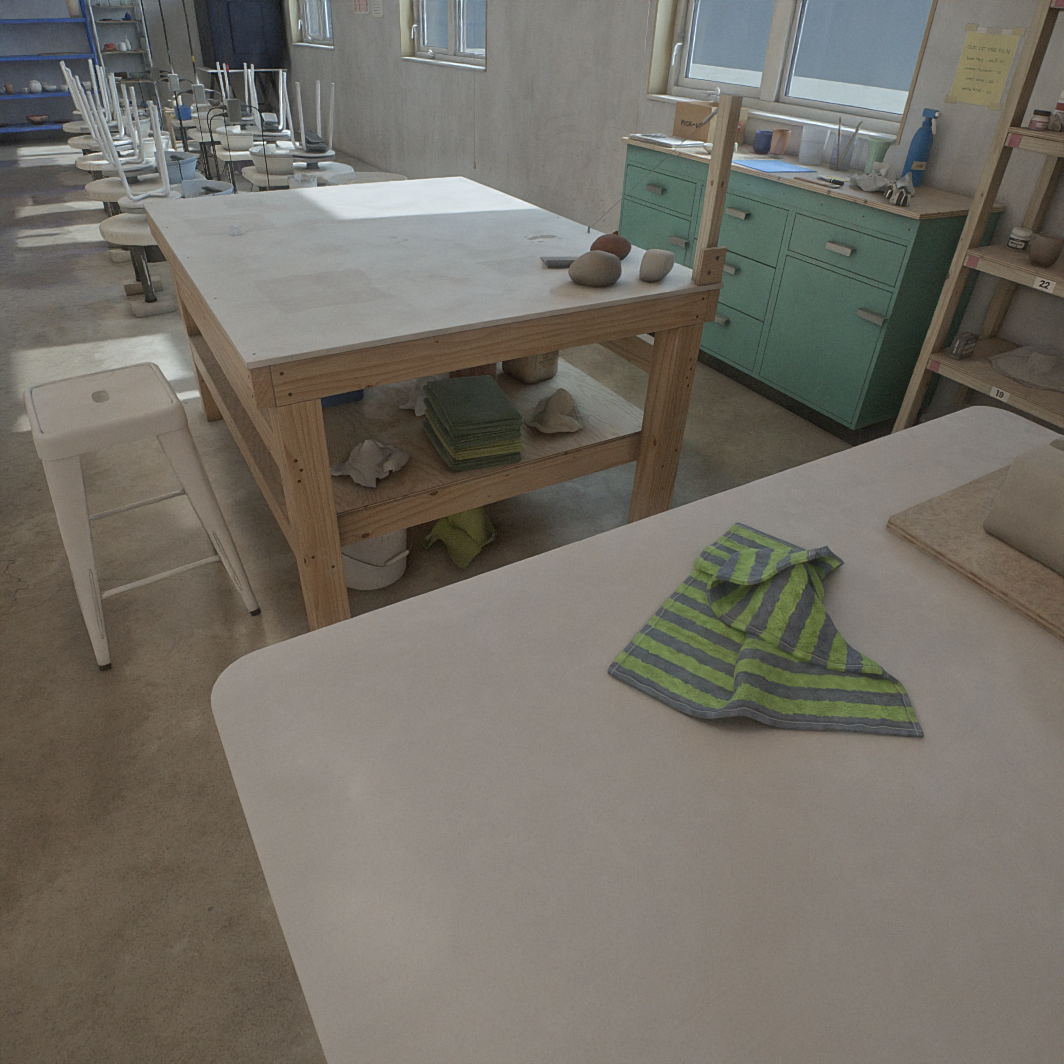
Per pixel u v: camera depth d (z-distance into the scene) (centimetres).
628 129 404.4
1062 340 245.7
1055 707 62.9
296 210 231.6
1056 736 60.2
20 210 552.0
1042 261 209.8
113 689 169.4
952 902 48.1
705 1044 40.8
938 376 287.3
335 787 53.8
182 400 292.5
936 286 253.3
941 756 58.2
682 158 310.0
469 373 223.9
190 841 139.5
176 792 148.1
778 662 64.8
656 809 53.5
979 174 253.7
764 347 300.7
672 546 80.2
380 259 189.2
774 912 47.4
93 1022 112.4
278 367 136.6
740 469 265.7
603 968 44.1
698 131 327.5
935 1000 42.9
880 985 43.6
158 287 399.7
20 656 176.1
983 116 246.6
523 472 196.3
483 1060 39.7
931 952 45.3
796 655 65.8
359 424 208.1
